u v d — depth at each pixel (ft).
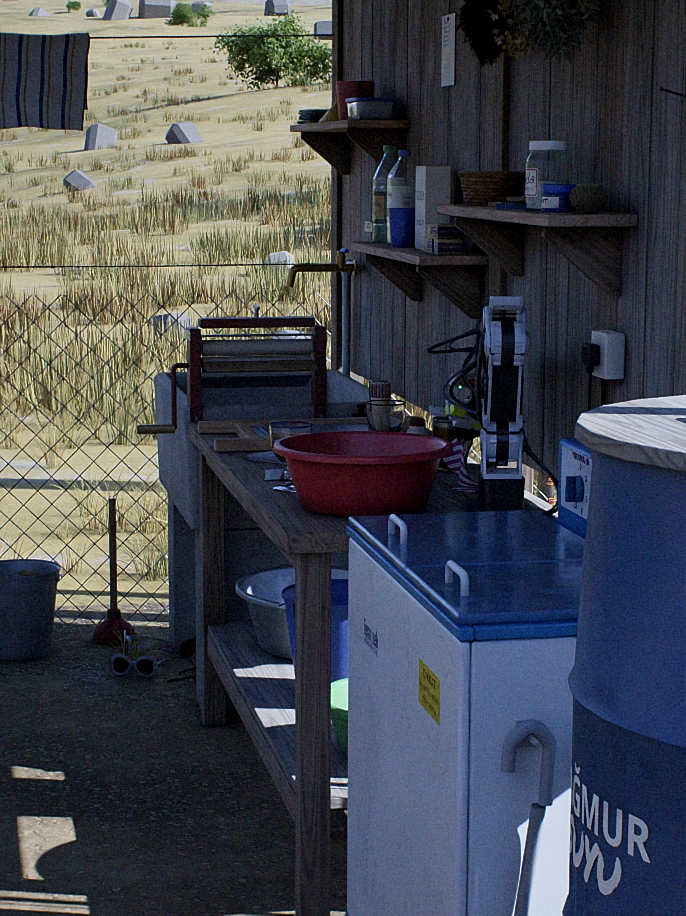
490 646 8.813
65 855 13.631
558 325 12.628
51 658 19.003
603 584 6.631
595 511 6.749
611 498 6.582
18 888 13.012
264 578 16.276
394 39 17.002
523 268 13.363
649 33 10.824
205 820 14.363
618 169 11.401
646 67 10.885
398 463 12.014
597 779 6.688
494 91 13.755
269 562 16.952
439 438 12.693
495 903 9.023
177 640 19.227
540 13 11.333
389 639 10.228
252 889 13.009
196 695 17.499
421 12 16.028
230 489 14.912
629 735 6.466
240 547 16.877
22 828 14.177
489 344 11.776
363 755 10.987
